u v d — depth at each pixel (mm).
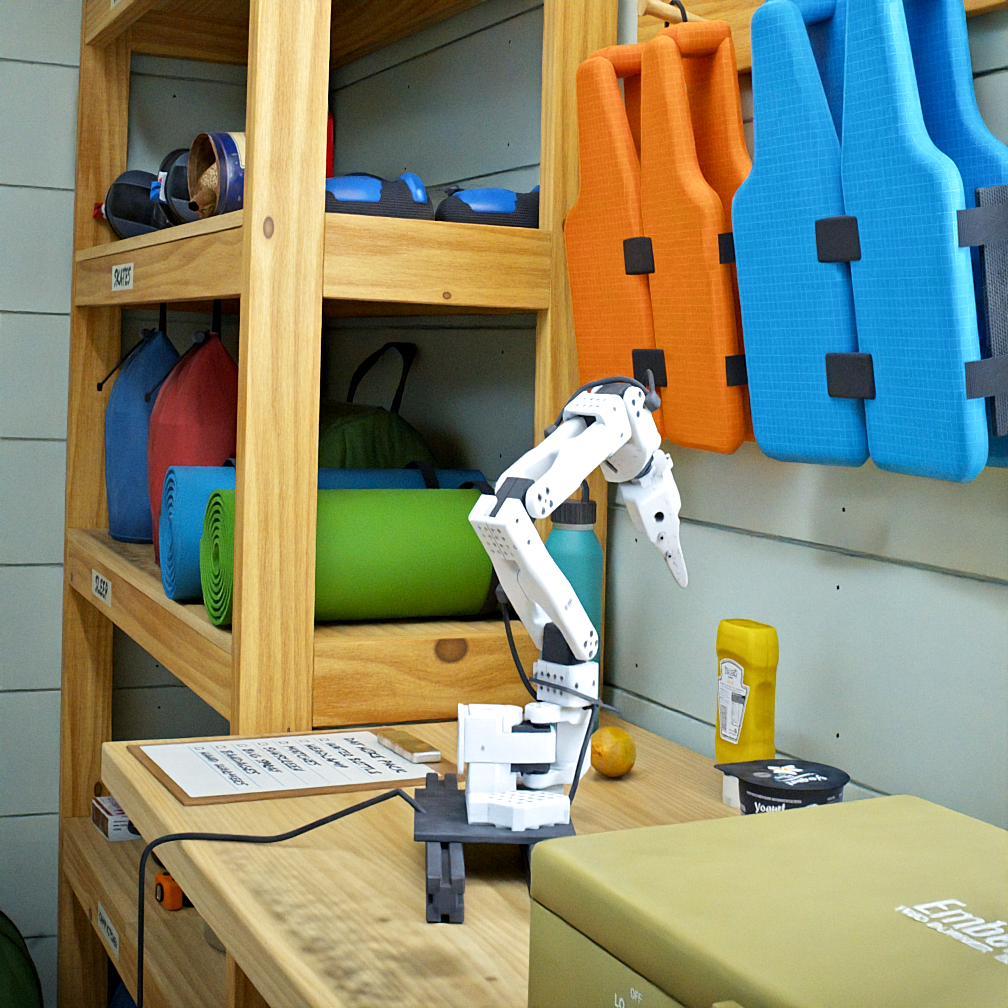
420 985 1068
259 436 1783
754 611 1713
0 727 2780
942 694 1433
